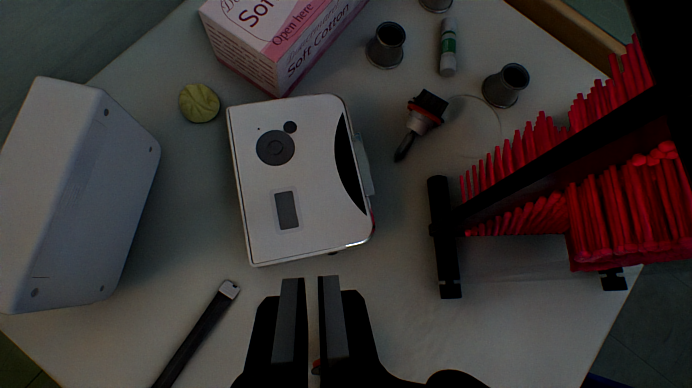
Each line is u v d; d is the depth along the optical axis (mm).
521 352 258
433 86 304
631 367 1057
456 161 290
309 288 254
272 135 243
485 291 266
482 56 317
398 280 262
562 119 309
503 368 254
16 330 230
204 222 258
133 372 230
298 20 240
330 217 234
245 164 237
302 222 230
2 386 890
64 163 167
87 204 186
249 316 246
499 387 250
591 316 269
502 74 284
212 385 233
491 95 300
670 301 1119
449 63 296
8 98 279
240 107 246
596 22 340
